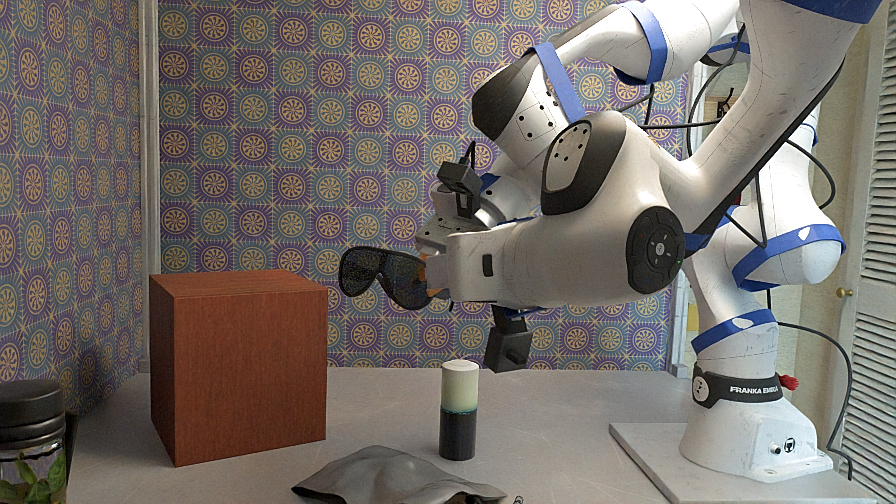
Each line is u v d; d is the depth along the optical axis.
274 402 1.031
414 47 1.430
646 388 1.427
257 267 1.454
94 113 1.158
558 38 0.857
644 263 0.526
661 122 1.498
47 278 1.012
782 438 0.987
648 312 1.547
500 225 0.653
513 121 0.823
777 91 0.578
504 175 0.889
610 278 0.534
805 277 0.904
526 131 0.824
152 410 1.126
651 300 1.544
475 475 0.977
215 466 0.973
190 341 0.953
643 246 0.523
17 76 0.914
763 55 0.573
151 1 1.345
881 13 1.925
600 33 0.868
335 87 1.425
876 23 1.944
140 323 1.406
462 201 0.855
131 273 1.348
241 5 1.389
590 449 1.088
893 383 1.845
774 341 0.977
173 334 0.943
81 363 1.134
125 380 1.332
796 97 0.570
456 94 1.450
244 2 1.389
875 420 1.913
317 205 1.450
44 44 0.984
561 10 1.449
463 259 0.613
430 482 0.939
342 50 1.418
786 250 0.896
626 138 0.575
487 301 0.622
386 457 0.967
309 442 1.070
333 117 1.432
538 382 1.440
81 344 1.132
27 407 0.571
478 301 0.619
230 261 1.447
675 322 1.525
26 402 0.570
